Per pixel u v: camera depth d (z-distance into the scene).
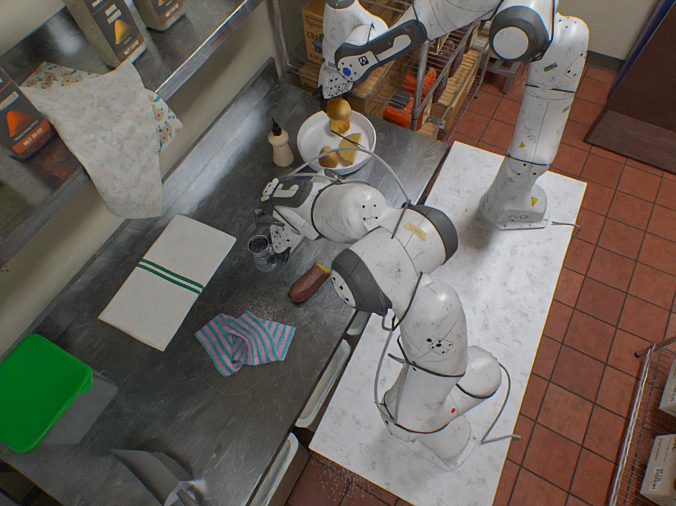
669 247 2.338
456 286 1.308
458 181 1.479
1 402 1.019
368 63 1.044
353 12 1.064
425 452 1.101
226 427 1.150
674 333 2.132
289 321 1.274
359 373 1.203
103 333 1.279
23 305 1.176
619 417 1.973
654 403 1.994
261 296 1.313
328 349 1.232
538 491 1.854
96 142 0.820
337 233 0.734
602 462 1.895
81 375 1.040
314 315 1.279
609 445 1.923
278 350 1.235
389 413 0.802
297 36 1.787
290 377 1.201
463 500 1.059
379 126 1.597
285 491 1.617
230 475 1.099
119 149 0.849
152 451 1.131
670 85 2.169
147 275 1.353
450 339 0.655
